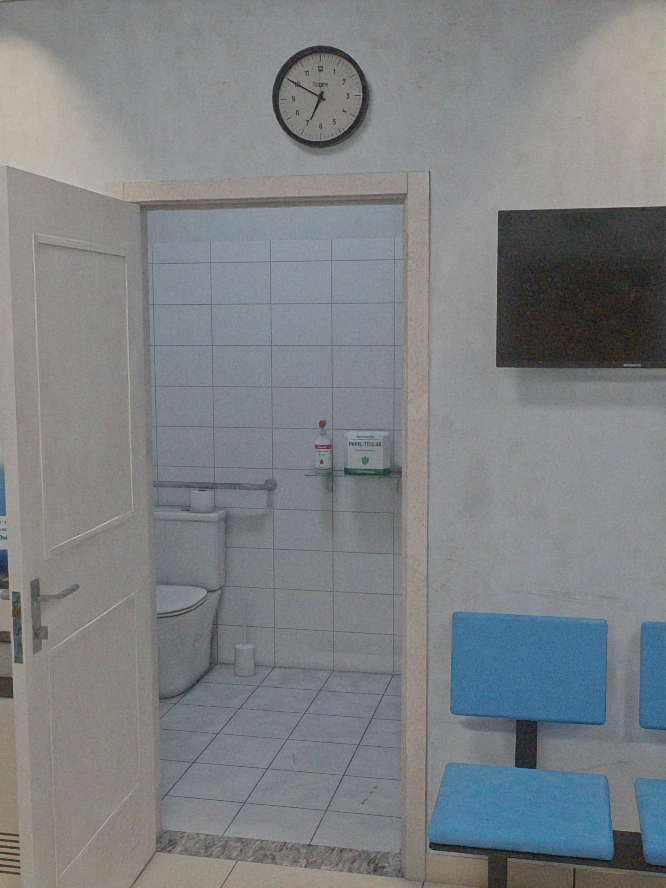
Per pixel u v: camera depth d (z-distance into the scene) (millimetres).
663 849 2573
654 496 3004
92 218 2870
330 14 3041
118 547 3092
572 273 2890
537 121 2955
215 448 5261
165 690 4870
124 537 3137
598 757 3122
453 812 2769
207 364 5220
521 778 2974
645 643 2971
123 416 3113
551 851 2618
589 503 3044
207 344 5209
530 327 2929
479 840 2653
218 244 5140
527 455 3065
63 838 2752
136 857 3279
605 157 2928
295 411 5153
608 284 2873
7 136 3290
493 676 3055
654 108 2887
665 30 2859
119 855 3139
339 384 5092
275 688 5009
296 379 5134
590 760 3128
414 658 3193
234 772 4073
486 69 2968
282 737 4415
